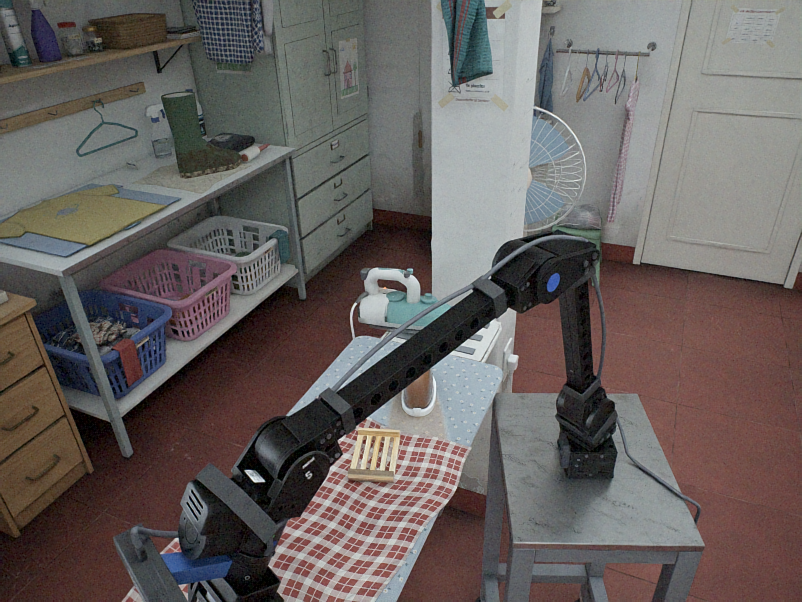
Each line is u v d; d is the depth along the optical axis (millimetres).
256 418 2531
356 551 976
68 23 2260
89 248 2020
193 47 2961
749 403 2537
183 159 2545
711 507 2088
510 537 1076
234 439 2428
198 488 619
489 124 1404
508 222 1526
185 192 2448
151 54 2784
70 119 2475
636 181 3378
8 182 2290
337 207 3585
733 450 2312
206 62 2973
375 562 958
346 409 664
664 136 3214
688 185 3300
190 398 2652
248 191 3261
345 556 969
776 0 2767
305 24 2950
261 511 622
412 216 4073
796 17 2767
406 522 1021
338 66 3294
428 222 4046
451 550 1967
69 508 2151
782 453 2293
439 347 770
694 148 3200
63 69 2162
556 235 816
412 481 1099
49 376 2054
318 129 3235
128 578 1908
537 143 1860
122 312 2743
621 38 3071
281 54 2822
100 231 2101
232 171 2653
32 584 1899
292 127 3013
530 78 1452
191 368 2838
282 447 642
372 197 4128
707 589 1830
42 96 2349
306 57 3005
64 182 2503
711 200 3289
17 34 2089
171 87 2929
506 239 1541
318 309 3261
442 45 1361
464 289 789
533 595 1827
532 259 793
